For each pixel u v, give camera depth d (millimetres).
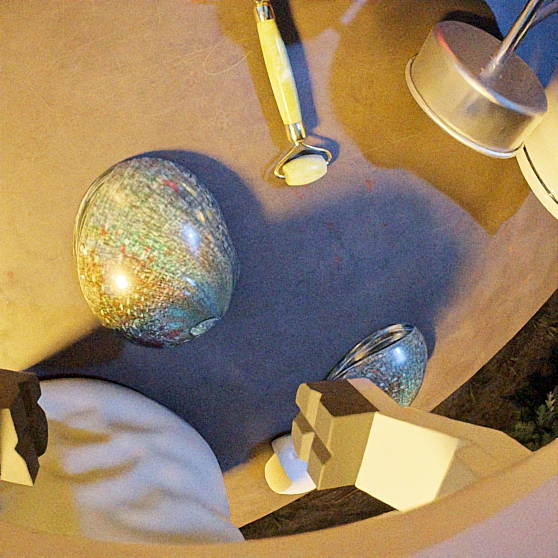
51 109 150
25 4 112
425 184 249
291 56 183
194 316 191
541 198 230
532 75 161
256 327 249
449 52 150
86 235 169
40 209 169
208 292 188
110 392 203
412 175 242
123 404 203
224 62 173
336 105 204
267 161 206
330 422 60
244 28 167
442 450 52
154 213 169
